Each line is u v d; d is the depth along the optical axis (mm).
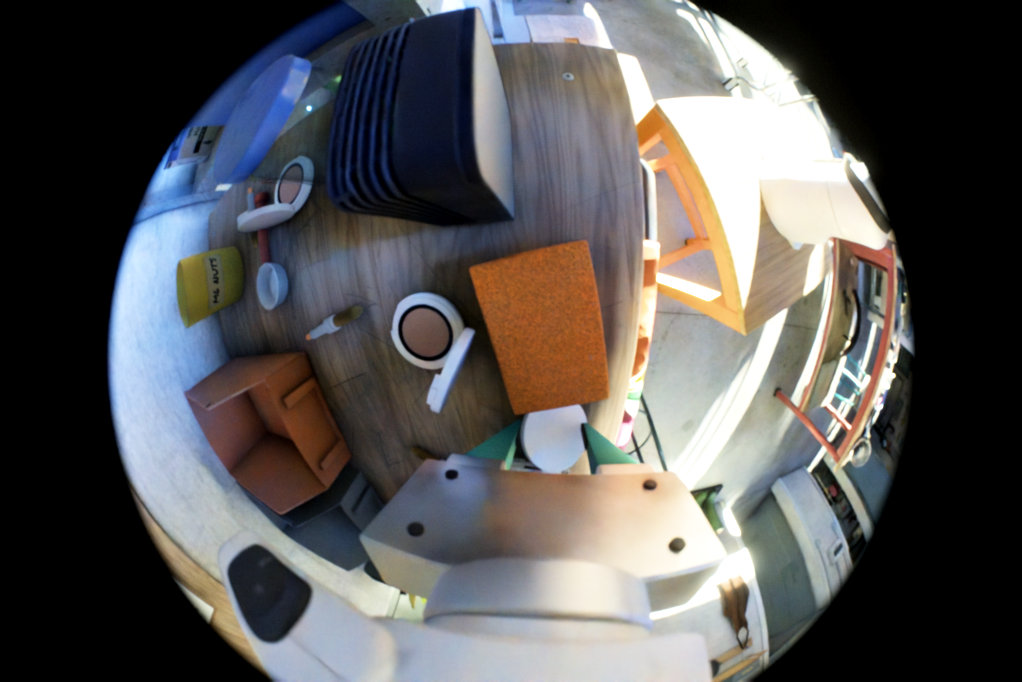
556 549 61
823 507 726
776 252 218
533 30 219
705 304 391
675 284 512
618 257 148
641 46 338
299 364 197
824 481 1694
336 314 185
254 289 180
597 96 95
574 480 97
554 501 84
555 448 176
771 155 136
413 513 74
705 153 185
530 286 129
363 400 223
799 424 1146
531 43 73
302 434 192
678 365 1069
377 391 216
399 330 177
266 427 287
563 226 144
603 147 115
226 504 173
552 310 134
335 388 222
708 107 139
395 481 280
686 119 165
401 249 158
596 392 153
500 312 137
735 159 172
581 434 181
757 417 1153
